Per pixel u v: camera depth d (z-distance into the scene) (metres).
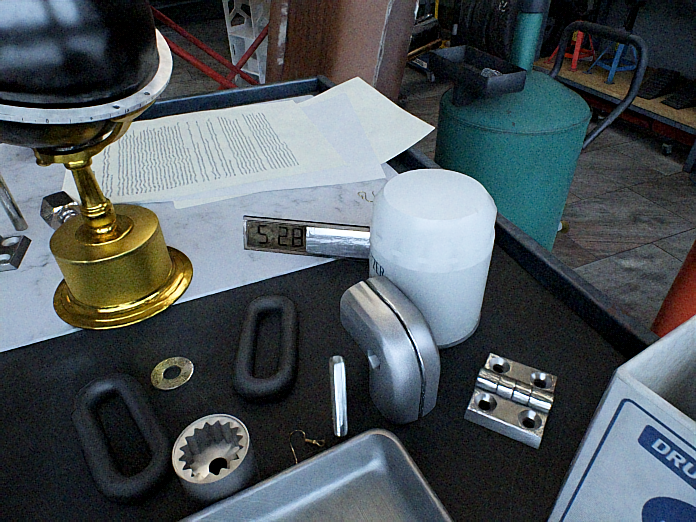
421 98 3.104
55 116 0.231
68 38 0.221
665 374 0.196
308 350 0.319
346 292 0.277
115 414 0.283
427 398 0.269
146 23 0.258
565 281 0.345
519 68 1.084
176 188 0.482
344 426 0.263
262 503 0.223
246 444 0.221
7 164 0.535
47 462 0.261
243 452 0.218
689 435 0.148
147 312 0.341
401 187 0.289
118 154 0.548
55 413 0.285
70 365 0.313
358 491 0.240
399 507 0.232
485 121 1.135
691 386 0.238
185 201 0.465
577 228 1.921
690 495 0.156
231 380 0.301
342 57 0.928
